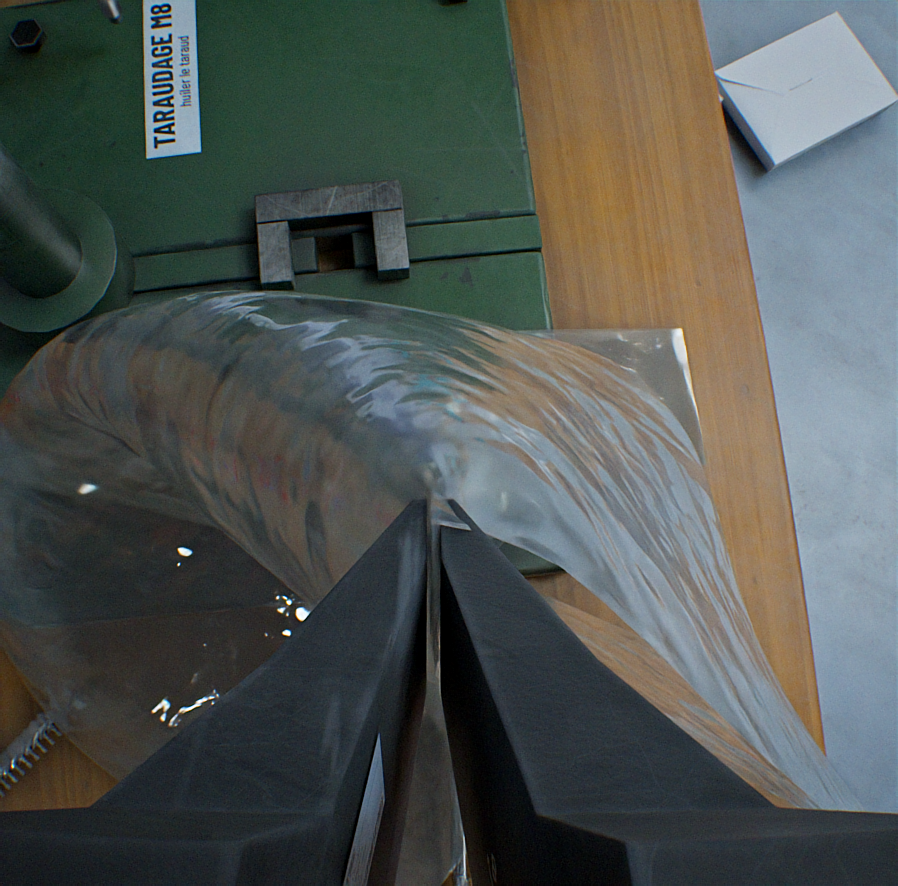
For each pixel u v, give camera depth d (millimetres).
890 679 1314
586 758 78
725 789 74
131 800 72
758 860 50
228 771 75
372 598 101
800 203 1415
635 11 465
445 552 111
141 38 431
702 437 434
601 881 56
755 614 423
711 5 1461
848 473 1356
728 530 428
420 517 119
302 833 64
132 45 431
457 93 432
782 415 1365
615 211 449
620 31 463
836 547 1339
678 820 64
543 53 460
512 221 423
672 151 454
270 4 436
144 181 421
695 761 77
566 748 79
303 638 94
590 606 421
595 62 460
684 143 455
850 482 1354
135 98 427
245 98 428
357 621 97
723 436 434
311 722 82
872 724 1304
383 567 107
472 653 94
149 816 65
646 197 450
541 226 446
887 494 1353
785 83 1390
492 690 86
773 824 58
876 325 1390
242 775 75
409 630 102
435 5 438
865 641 1321
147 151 422
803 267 1400
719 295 444
